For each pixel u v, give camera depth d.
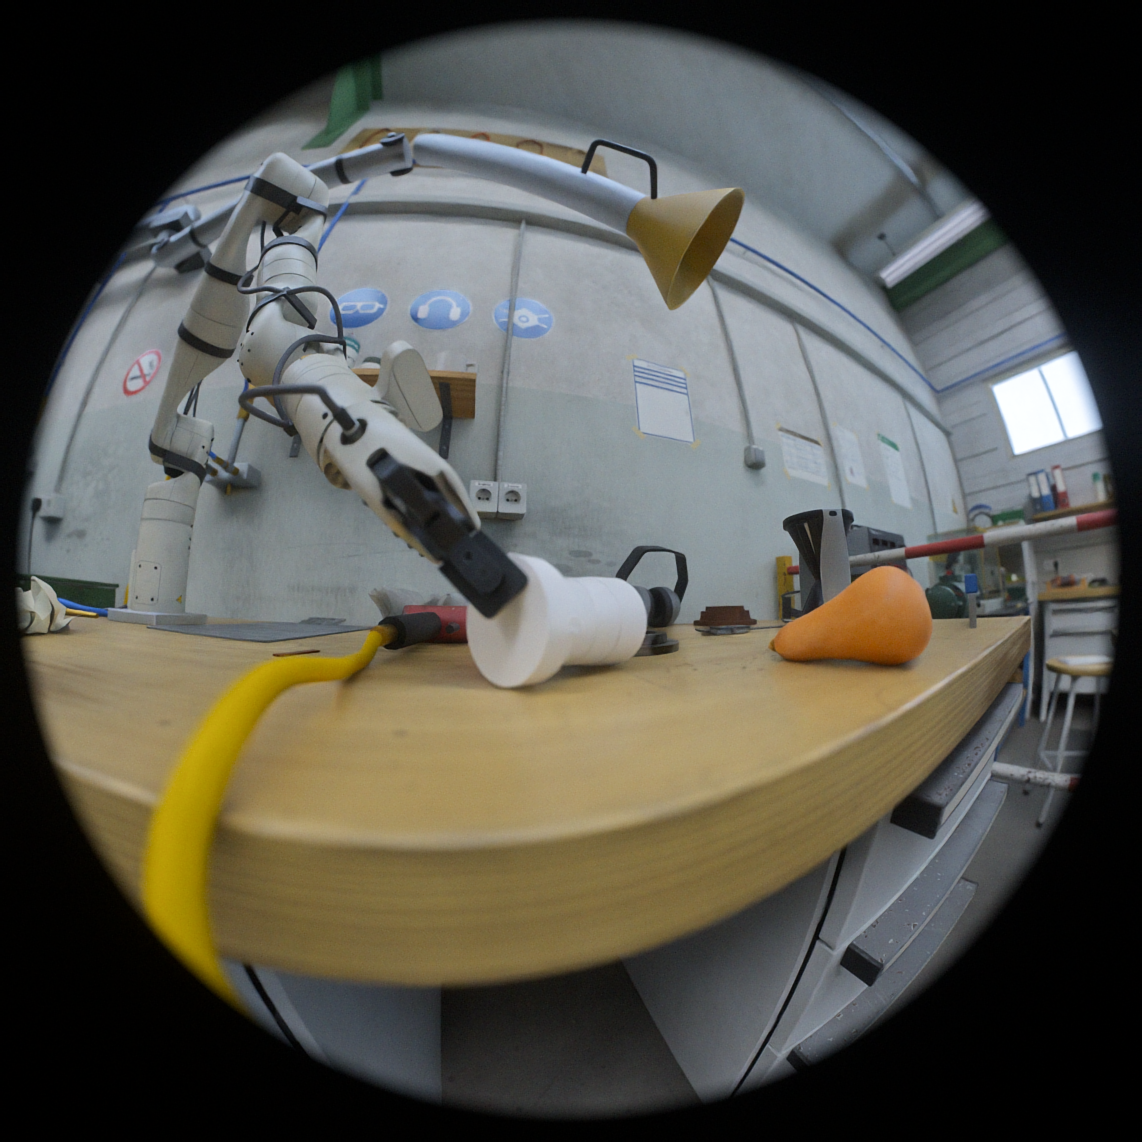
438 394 0.695
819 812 0.076
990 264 1.034
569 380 0.900
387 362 0.196
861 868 0.134
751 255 1.330
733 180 1.551
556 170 0.414
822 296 1.507
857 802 0.082
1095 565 0.786
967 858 0.143
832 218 1.608
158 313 0.535
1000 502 1.544
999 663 0.156
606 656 0.225
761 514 1.034
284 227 0.241
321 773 0.068
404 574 0.730
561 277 0.947
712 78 0.792
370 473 0.165
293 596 0.652
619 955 0.056
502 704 0.149
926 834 0.112
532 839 0.056
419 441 0.174
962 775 0.127
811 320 1.280
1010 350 1.180
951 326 1.639
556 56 0.750
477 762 0.088
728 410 1.055
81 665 0.078
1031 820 0.403
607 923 0.056
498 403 0.836
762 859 0.069
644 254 0.464
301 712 0.109
